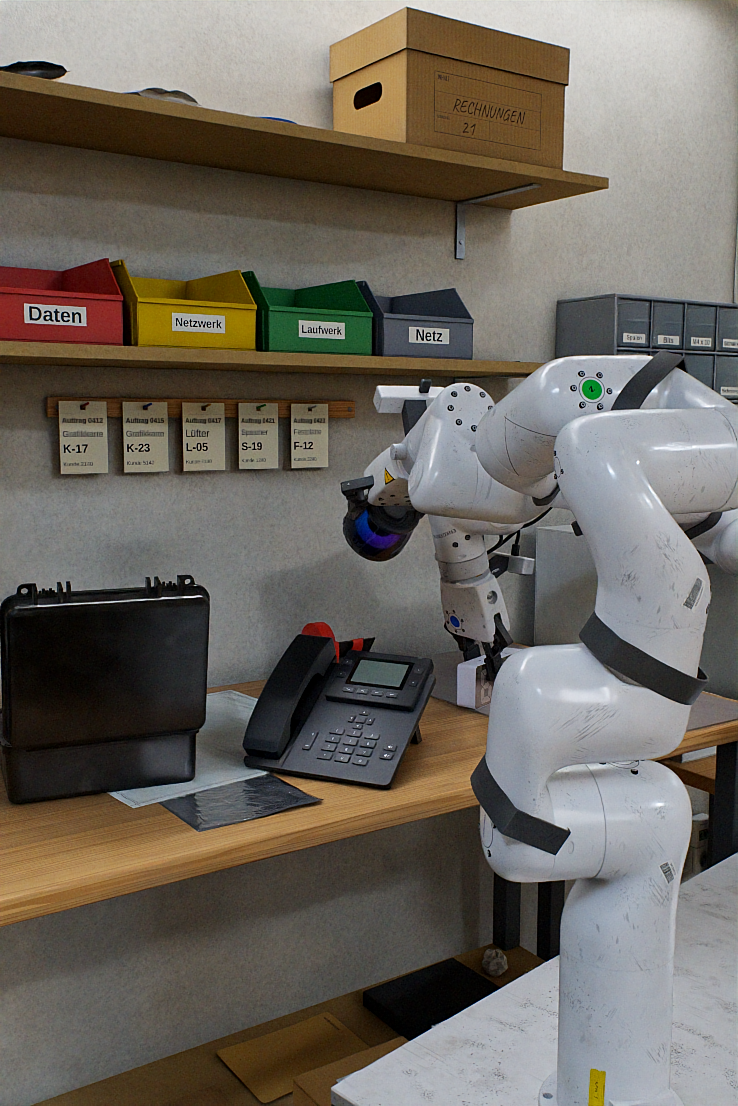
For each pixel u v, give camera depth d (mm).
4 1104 1739
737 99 2452
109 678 1237
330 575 1978
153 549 1781
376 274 1967
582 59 2187
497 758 872
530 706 833
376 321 1707
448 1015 1909
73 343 1432
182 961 1890
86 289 1561
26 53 1594
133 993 1844
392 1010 1909
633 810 883
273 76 1816
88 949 1791
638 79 2277
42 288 1627
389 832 2115
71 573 1709
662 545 803
